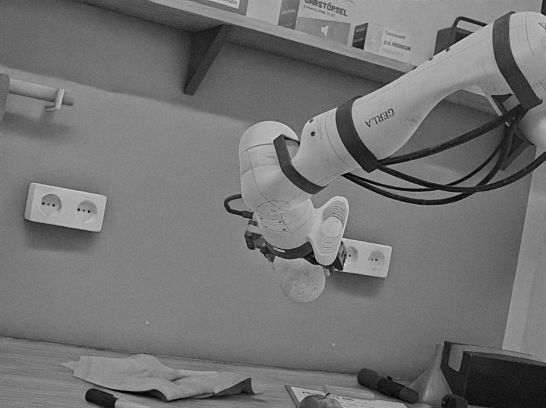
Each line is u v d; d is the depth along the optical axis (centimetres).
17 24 157.8
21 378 129.1
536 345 209.7
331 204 117.7
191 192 174.0
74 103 163.2
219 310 177.8
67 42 162.0
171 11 157.3
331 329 189.2
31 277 161.3
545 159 88.9
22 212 160.0
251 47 178.1
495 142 205.9
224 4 158.8
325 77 185.5
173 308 173.6
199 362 173.3
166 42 170.2
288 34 163.7
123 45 166.6
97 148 165.5
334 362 190.0
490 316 207.9
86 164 164.7
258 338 181.9
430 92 88.4
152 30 168.9
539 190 214.2
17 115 158.7
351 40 189.2
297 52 174.8
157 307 172.1
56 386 128.6
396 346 196.7
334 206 117.7
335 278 189.0
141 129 169.0
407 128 92.2
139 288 170.4
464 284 204.0
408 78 91.3
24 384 125.7
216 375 149.0
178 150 172.4
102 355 161.1
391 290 195.3
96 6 163.6
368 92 190.2
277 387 161.4
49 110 159.6
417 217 197.3
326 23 172.5
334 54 170.2
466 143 202.2
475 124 203.1
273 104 180.7
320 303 187.7
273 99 180.6
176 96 171.7
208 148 175.1
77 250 164.8
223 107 176.0
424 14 197.0
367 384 176.1
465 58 86.4
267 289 182.2
